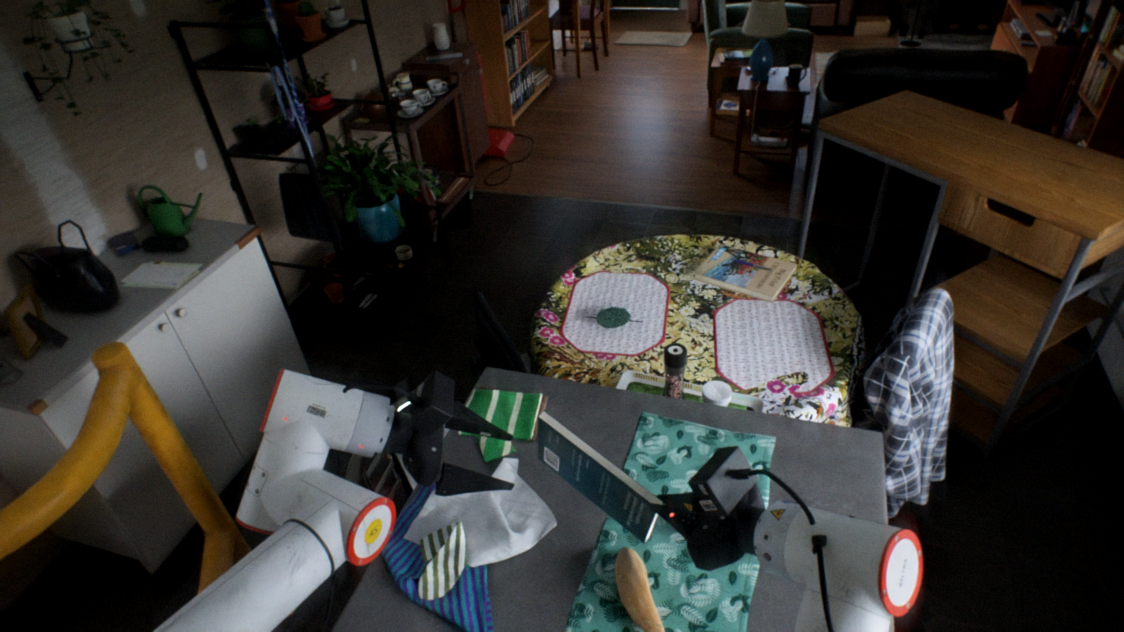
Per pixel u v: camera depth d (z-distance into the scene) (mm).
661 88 5791
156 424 1769
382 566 1329
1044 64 4424
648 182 4471
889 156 2456
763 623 1195
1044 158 2310
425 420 841
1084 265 2124
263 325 2686
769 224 3970
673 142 4931
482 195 4474
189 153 2792
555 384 1700
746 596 1235
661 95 5665
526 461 1513
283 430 818
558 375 1931
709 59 5130
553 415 1617
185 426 2382
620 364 1971
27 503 1333
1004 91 3304
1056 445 2599
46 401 1877
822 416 1788
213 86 2861
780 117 5161
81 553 2486
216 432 2526
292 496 795
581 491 1032
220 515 2025
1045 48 4369
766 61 4125
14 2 2097
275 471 813
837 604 640
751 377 1896
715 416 1583
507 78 5045
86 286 2099
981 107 3392
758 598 1232
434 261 3882
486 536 1335
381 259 3213
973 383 2524
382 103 3304
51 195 2286
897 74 3391
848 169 3854
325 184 3072
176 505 2392
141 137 2575
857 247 3728
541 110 5571
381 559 1341
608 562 1305
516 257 3861
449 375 3118
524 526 1368
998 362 2602
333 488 796
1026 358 2284
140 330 2131
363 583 1303
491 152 4918
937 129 2537
